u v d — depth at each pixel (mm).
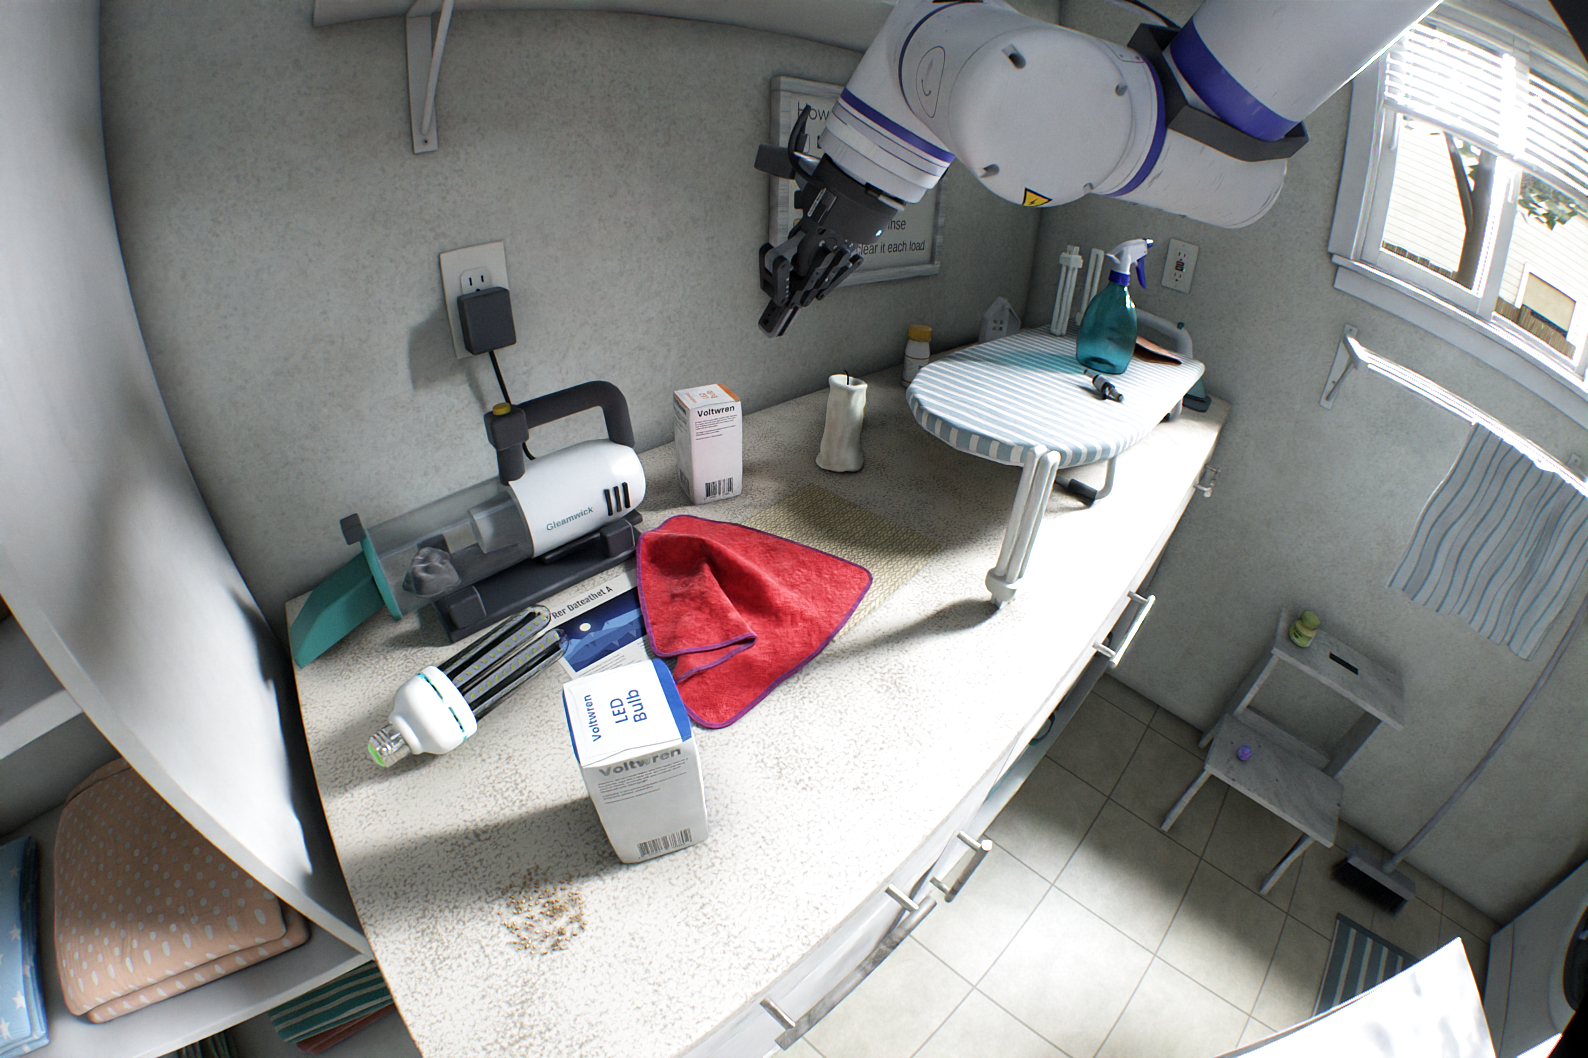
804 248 436
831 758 395
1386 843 924
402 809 334
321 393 461
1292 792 928
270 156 326
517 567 542
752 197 707
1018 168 247
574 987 254
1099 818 1201
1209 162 242
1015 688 445
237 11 230
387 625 481
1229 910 935
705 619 496
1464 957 157
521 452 497
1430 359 667
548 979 256
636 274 652
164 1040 180
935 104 258
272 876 237
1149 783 1265
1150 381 769
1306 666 931
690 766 285
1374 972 660
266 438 435
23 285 116
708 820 352
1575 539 327
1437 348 646
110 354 231
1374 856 842
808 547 588
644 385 735
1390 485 819
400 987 233
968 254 1103
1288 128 197
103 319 221
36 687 123
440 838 321
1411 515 791
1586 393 356
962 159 261
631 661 466
